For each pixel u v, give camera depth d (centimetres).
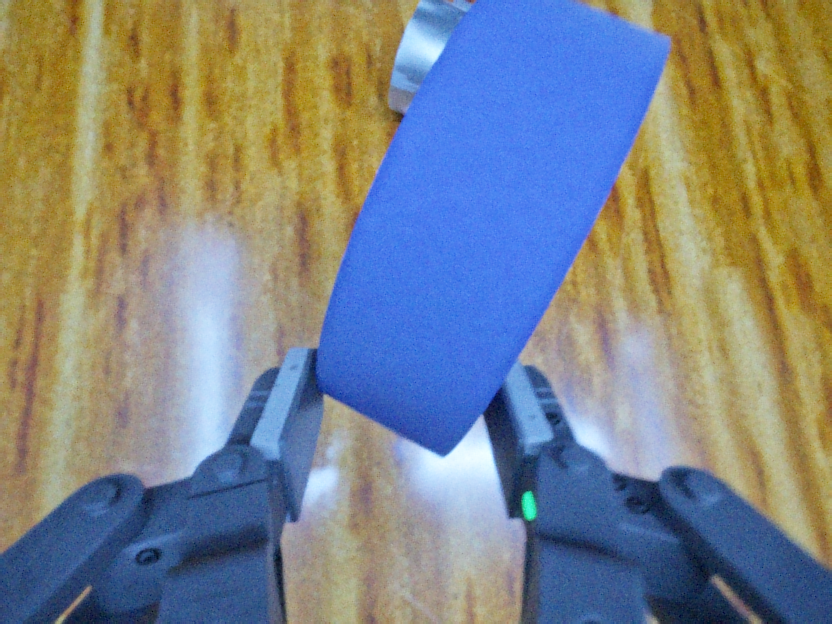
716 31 40.5
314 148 34.2
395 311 8.3
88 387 28.8
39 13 34.9
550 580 5.5
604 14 9.4
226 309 30.8
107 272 30.7
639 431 31.3
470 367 8.3
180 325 30.3
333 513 28.4
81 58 34.3
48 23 34.7
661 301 33.8
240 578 5.5
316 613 27.0
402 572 27.9
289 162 33.8
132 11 35.6
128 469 27.9
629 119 7.5
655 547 7.3
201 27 35.9
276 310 31.1
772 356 33.5
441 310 8.0
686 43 39.9
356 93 35.7
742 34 40.7
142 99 33.9
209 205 32.4
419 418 9.7
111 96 33.8
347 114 35.2
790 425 32.4
